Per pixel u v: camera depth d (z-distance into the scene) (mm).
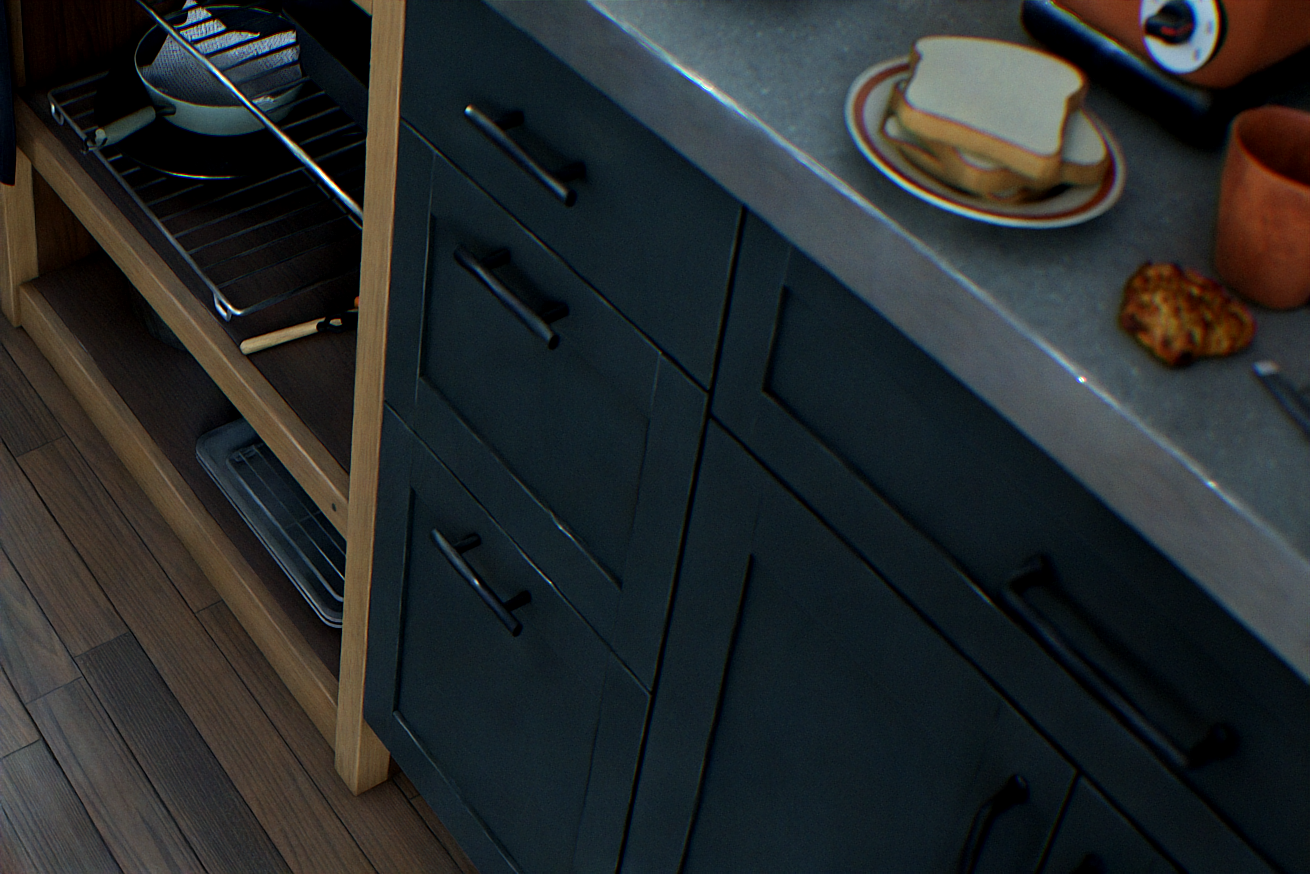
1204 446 869
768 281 1149
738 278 1175
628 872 1523
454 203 1464
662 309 1259
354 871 1936
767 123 1081
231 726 2081
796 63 1128
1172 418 884
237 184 2211
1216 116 1026
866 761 1208
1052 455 943
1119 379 906
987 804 1059
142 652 2166
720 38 1152
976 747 1096
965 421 1026
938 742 1136
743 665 1305
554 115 1304
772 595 1251
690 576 1322
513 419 1495
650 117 1171
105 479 2376
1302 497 841
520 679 1611
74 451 2416
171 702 2110
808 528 1185
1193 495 863
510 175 1379
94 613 2213
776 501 1207
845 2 1181
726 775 1364
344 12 1872
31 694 2131
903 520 1100
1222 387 899
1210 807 938
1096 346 925
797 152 1060
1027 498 1007
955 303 976
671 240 1226
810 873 1302
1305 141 938
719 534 1276
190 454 2299
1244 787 917
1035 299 954
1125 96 1078
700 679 1349
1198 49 1007
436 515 1663
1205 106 1024
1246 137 945
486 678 1667
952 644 1094
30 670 2157
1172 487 874
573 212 1320
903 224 1005
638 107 1179
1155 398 895
